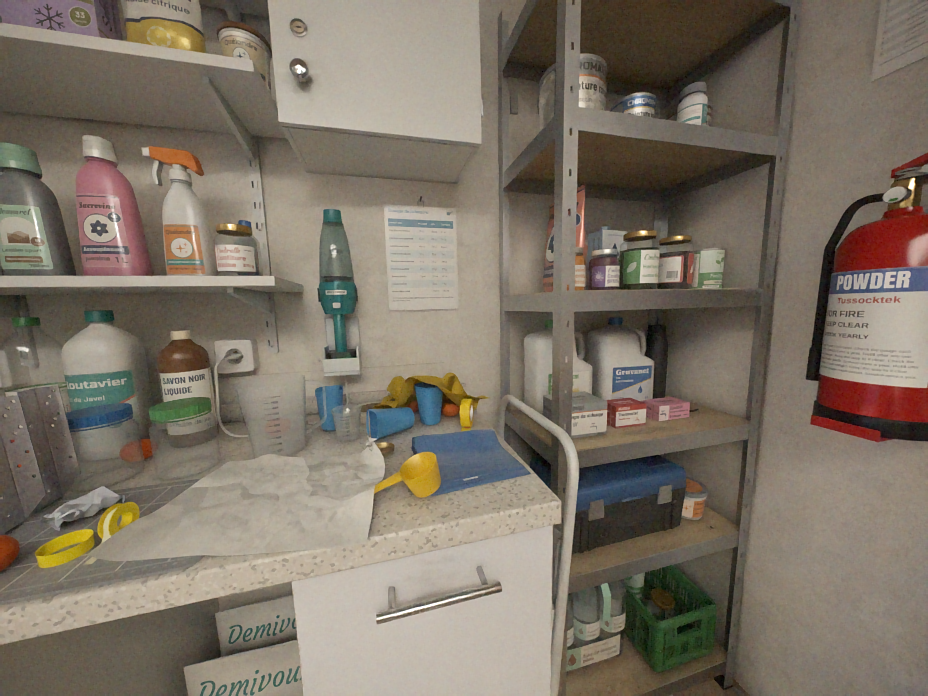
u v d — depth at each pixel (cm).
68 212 71.3
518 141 95.2
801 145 75.2
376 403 88.8
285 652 72.0
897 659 65.1
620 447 74.3
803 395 77.4
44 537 41.1
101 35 57.0
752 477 86.7
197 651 78.4
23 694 41.9
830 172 70.7
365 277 88.8
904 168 54.2
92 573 35.2
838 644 73.7
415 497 48.4
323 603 41.5
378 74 63.2
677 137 68.2
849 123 67.5
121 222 61.3
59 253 60.7
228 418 82.8
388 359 93.2
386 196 87.7
